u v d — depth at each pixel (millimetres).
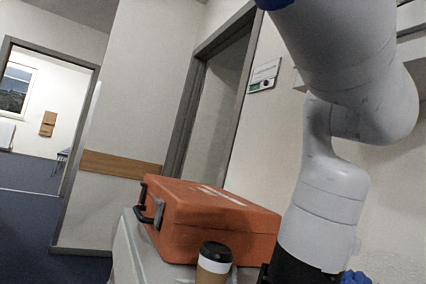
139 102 2311
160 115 2388
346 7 138
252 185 1039
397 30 426
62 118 6812
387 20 150
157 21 2356
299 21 148
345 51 157
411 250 502
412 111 230
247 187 1068
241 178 1127
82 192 2149
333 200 249
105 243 2229
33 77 6621
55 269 1865
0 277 1633
